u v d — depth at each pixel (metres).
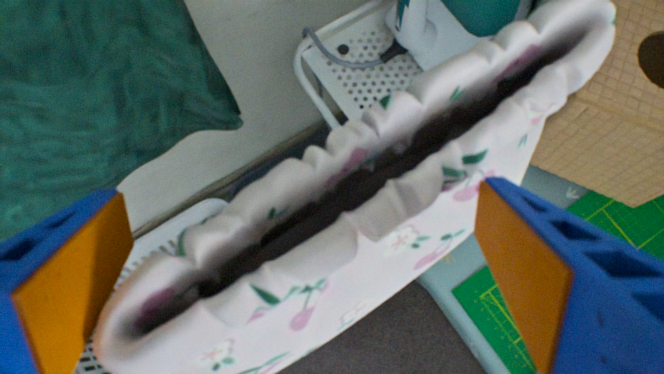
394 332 1.302
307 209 0.187
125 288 0.084
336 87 0.576
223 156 1.087
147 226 1.152
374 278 0.128
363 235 0.106
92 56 0.510
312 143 1.212
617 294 0.061
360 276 0.124
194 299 0.104
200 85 0.622
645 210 0.517
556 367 0.075
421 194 0.096
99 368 1.252
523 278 0.083
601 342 0.062
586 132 0.441
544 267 0.075
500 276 0.094
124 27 0.523
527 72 0.141
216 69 0.675
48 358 0.073
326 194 0.187
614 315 0.059
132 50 0.563
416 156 0.203
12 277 0.068
